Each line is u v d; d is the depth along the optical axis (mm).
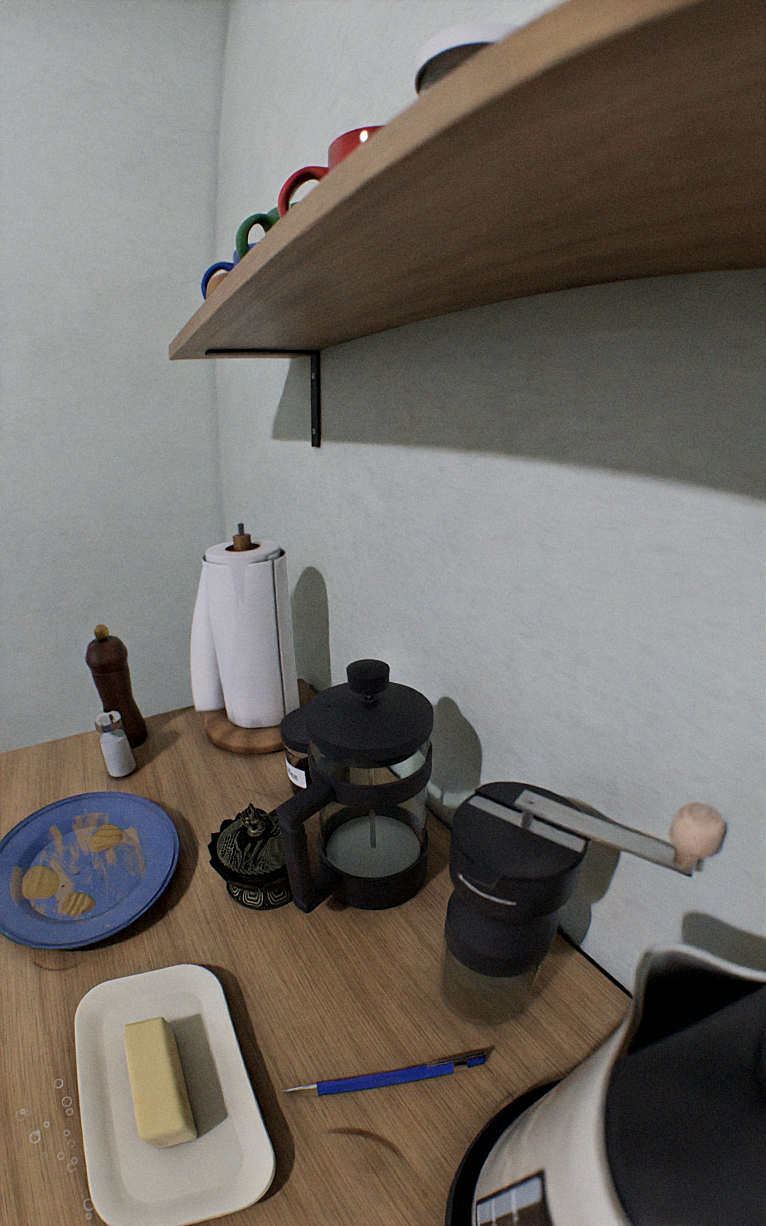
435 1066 269
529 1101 237
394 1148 223
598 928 355
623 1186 82
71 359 827
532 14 199
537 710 377
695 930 275
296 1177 202
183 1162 197
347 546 597
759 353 187
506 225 176
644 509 266
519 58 78
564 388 292
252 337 443
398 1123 239
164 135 722
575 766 353
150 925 373
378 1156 218
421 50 152
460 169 129
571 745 353
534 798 265
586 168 119
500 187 141
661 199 130
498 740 426
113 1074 242
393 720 359
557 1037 293
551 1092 177
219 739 618
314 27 401
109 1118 212
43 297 746
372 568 555
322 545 659
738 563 225
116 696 581
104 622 1053
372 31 324
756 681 226
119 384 900
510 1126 199
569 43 67
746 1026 118
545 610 351
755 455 204
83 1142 189
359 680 356
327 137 441
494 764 437
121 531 1011
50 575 951
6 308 714
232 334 418
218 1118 228
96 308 814
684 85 69
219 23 642
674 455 242
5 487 839
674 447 240
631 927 324
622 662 302
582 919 370
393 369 442
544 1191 113
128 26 558
